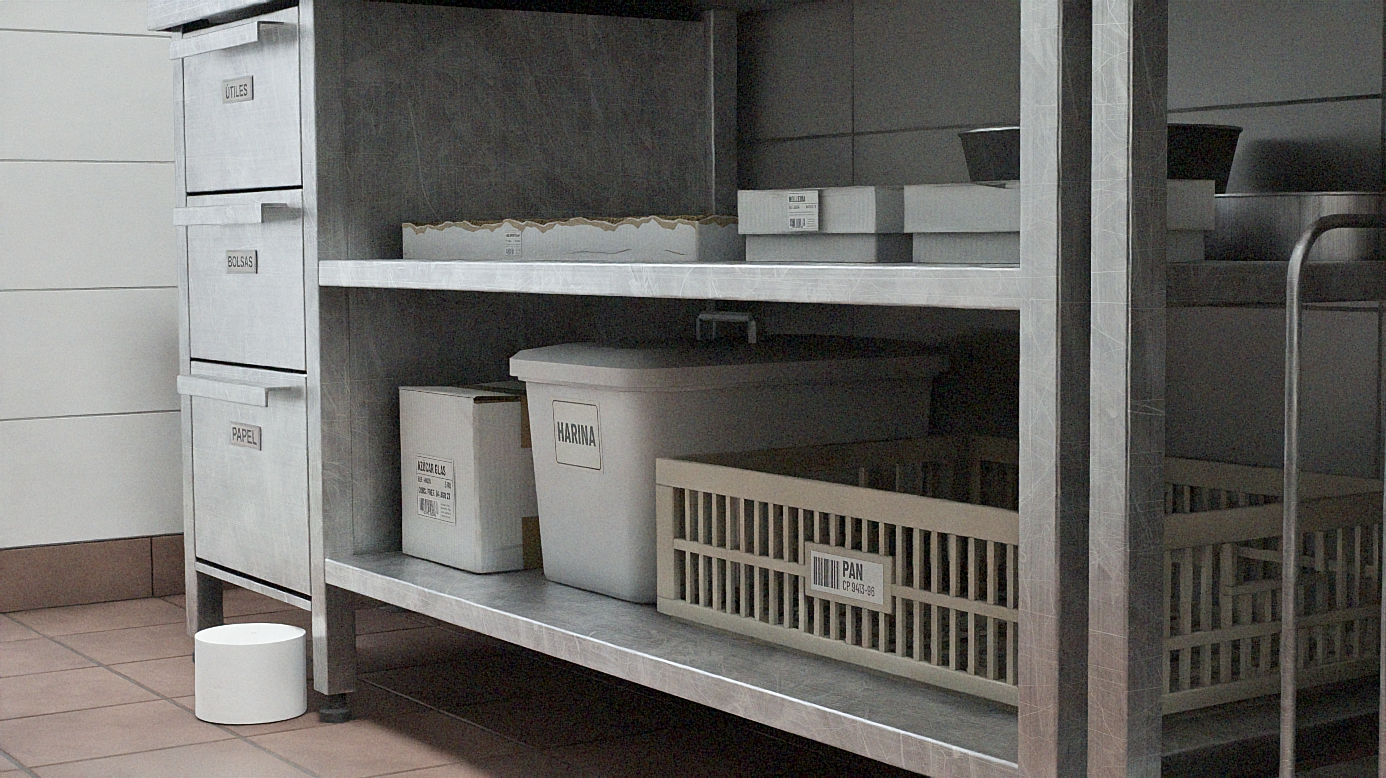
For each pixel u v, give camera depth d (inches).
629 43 104.97
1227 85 82.47
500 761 90.10
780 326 108.18
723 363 83.18
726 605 76.27
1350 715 63.39
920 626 67.21
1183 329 85.04
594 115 104.07
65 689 105.19
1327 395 79.12
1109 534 53.86
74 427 129.02
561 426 86.84
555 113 102.82
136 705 101.46
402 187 98.44
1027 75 56.04
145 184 130.65
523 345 102.57
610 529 84.46
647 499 82.77
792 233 71.74
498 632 82.63
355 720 98.11
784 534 73.06
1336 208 65.31
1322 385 79.29
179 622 123.78
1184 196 62.97
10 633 120.44
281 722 97.69
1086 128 55.67
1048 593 56.32
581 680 106.58
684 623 79.15
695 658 72.75
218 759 90.75
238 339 104.04
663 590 79.61
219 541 107.56
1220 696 63.39
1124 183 52.83
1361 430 77.88
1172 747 59.50
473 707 100.58
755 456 81.84
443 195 99.67
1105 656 54.19
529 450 92.36
